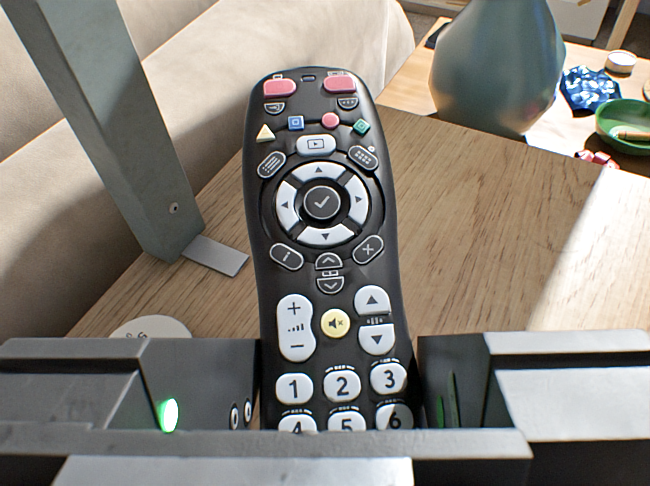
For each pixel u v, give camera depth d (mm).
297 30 480
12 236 302
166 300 310
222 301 307
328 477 51
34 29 198
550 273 306
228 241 338
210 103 408
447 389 105
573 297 295
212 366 109
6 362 74
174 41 448
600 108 566
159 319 290
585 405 62
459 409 92
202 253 329
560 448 58
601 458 59
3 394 69
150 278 322
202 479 51
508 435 54
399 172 372
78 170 338
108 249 342
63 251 317
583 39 1816
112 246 345
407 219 342
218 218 353
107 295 315
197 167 400
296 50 479
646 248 314
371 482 50
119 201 290
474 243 325
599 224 329
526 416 61
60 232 317
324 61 528
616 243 318
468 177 365
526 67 472
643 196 343
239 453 54
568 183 355
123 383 70
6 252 297
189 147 391
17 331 297
